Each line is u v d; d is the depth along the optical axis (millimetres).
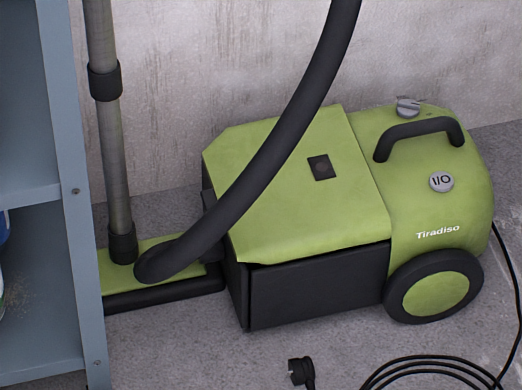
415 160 2049
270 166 1770
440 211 2012
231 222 1806
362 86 2244
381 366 2084
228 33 2083
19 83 1786
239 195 1786
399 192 2016
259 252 1963
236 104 2197
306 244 1964
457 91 2314
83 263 1796
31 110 1757
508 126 2398
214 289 2157
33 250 2064
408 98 2295
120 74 1919
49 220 2100
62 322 1985
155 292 2133
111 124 1964
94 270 1812
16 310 1997
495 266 2210
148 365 2086
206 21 2054
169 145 2225
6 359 1945
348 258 2006
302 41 2136
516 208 2285
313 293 2046
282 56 2148
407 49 2210
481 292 2178
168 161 2251
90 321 1888
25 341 1964
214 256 2082
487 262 2215
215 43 2091
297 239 1963
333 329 2131
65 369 1959
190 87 2144
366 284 2064
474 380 2078
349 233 1973
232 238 1993
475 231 2055
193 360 2092
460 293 2097
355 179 2025
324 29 1723
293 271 1994
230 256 2042
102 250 2168
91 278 1822
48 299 2010
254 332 2125
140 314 2143
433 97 2309
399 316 2102
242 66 2141
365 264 2028
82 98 2100
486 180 2049
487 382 2064
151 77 2106
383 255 2023
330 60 1725
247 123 2101
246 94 2187
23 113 1753
